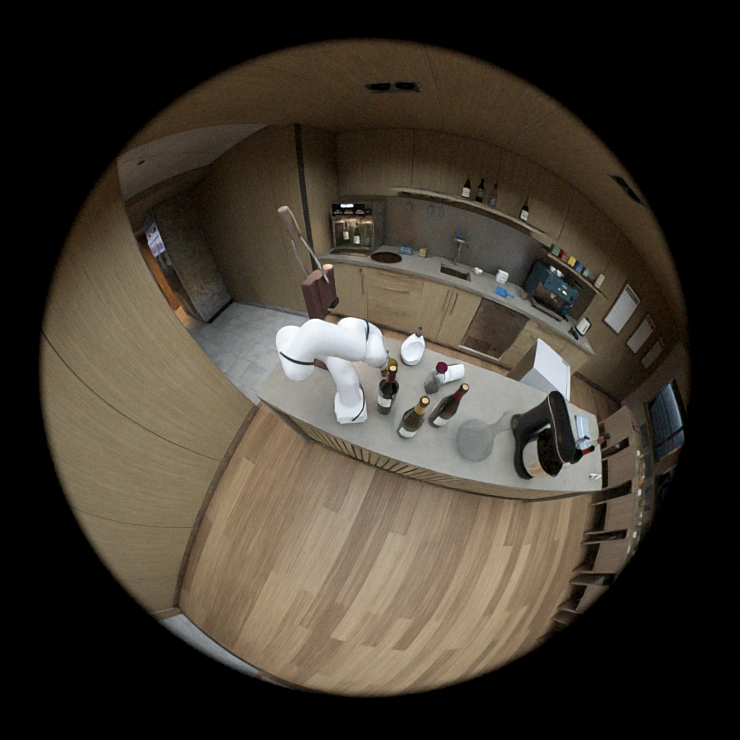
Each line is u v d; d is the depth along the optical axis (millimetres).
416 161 1070
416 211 1554
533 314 1310
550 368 1002
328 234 1870
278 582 733
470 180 1027
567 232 799
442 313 1834
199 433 1027
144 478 466
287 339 441
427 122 556
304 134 699
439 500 1246
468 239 1416
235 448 1470
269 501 1217
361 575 862
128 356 419
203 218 1502
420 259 1785
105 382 269
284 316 2623
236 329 2505
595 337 1295
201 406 1032
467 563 833
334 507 1238
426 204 1445
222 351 2235
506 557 761
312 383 877
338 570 887
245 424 1577
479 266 1748
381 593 739
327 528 1123
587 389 1752
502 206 1080
